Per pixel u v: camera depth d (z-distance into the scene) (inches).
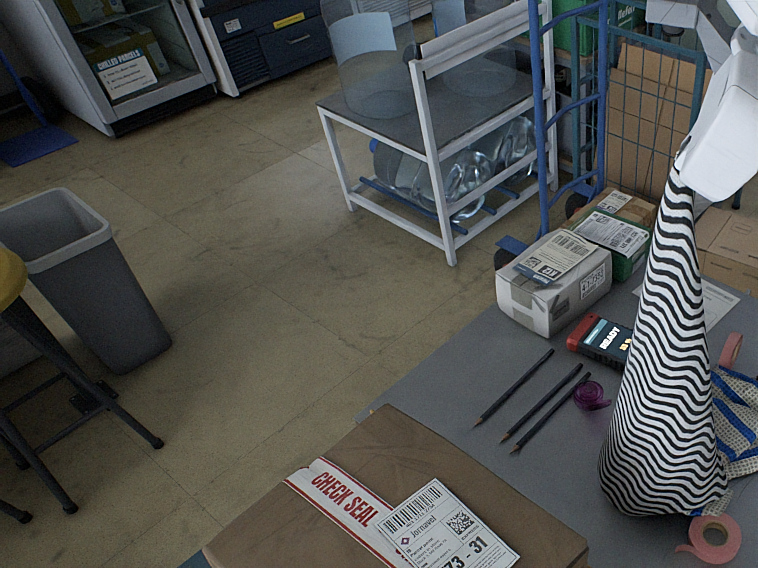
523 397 37.59
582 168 102.46
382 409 28.23
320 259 94.50
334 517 24.24
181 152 113.91
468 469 26.08
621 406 29.53
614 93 89.21
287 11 126.26
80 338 83.42
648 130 88.28
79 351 81.90
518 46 95.84
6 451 71.75
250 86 127.51
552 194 106.19
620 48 95.60
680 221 23.24
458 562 23.11
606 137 92.37
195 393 77.50
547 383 38.32
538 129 70.98
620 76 87.80
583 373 38.87
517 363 39.36
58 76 112.27
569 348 39.88
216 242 96.97
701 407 27.84
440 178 83.87
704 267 87.37
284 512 24.35
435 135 84.22
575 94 85.26
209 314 86.60
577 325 40.50
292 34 128.50
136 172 109.52
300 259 94.46
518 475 34.06
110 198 104.36
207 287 90.21
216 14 116.33
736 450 33.87
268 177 108.84
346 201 101.53
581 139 99.01
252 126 120.22
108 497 68.02
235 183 107.59
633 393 28.22
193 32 116.39
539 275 39.70
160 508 67.21
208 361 80.95
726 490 32.22
